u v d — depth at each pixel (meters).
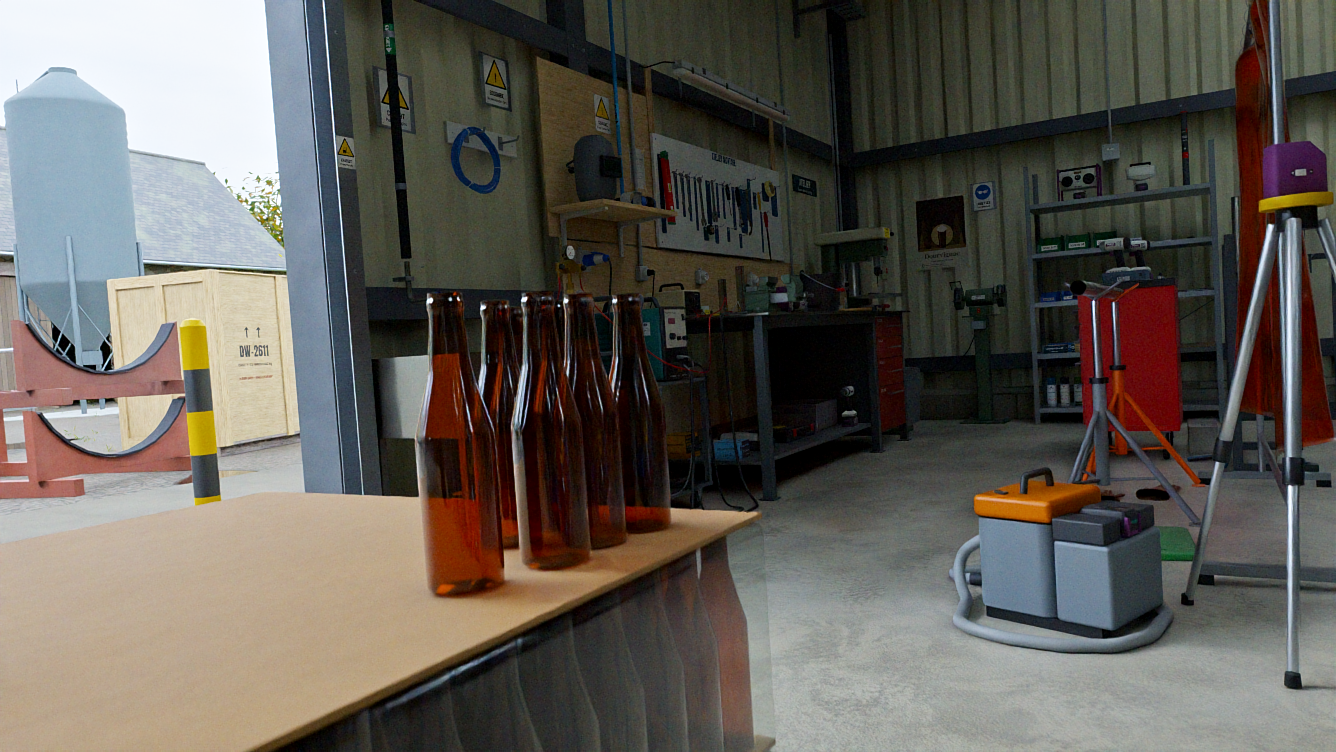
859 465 5.310
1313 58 6.216
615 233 4.625
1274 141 2.447
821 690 2.013
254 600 0.706
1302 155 2.036
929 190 7.594
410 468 3.582
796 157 7.102
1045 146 7.152
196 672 0.545
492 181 3.899
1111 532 2.194
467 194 3.888
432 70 3.735
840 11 7.180
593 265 4.280
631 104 4.752
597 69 4.577
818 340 6.019
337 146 3.045
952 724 1.798
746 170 5.940
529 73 4.341
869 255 6.791
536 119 4.370
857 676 2.080
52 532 4.839
